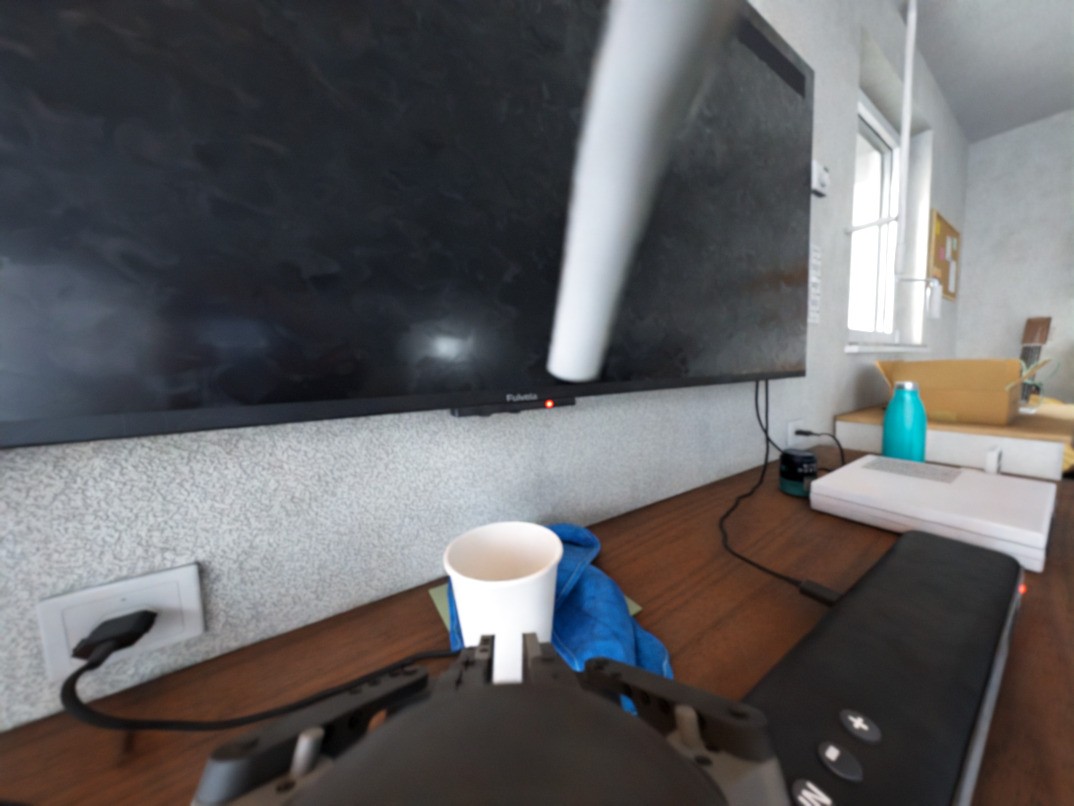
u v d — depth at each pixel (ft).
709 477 2.363
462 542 0.947
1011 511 1.465
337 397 0.935
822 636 0.845
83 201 0.682
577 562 1.266
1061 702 0.819
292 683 0.916
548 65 1.230
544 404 1.298
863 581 1.054
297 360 0.883
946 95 5.158
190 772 0.718
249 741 0.251
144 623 0.871
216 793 0.228
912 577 1.060
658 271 1.602
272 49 0.823
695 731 0.280
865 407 4.033
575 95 1.299
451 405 1.108
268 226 0.837
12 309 0.644
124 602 0.892
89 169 0.684
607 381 1.467
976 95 5.172
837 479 1.898
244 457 1.028
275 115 0.833
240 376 0.824
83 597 0.854
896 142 4.925
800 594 1.215
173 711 0.848
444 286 1.074
